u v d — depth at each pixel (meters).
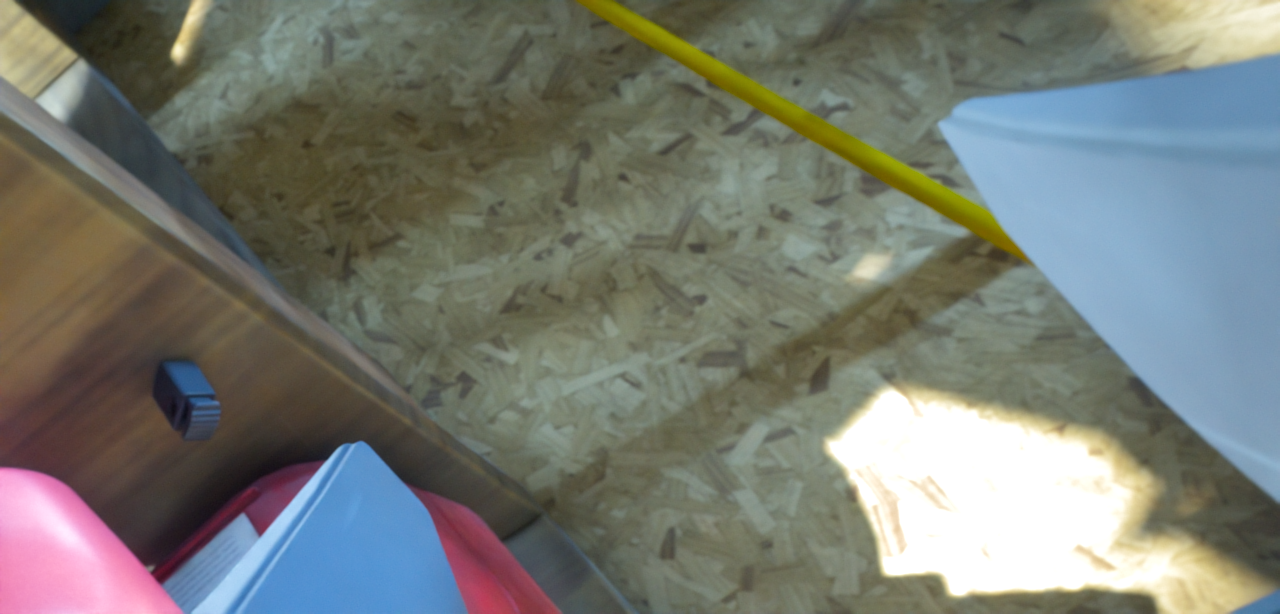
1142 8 0.552
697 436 0.575
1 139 0.268
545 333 0.651
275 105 0.872
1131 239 0.058
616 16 0.498
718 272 0.609
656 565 0.558
